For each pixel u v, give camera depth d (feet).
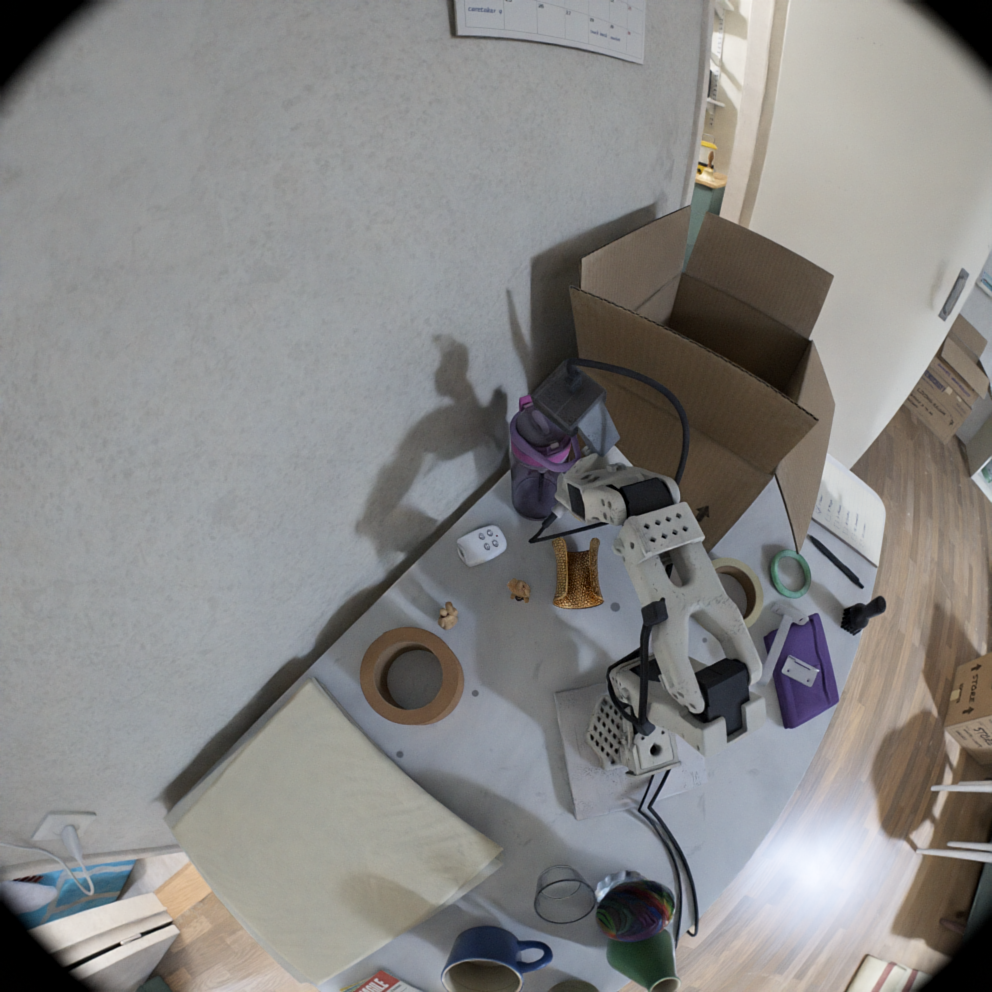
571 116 0.896
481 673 1.468
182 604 0.854
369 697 1.268
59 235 0.222
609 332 1.139
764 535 1.723
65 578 0.490
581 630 1.547
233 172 0.430
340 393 0.986
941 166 1.085
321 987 0.560
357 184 0.647
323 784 1.115
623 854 1.039
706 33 0.813
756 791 1.101
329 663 1.483
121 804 0.751
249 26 0.205
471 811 1.173
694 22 0.747
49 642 0.456
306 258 0.681
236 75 0.276
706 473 1.365
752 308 1.730
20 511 0.346
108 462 0.527
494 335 1.363
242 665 1.192
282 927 0.695
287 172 0.514
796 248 3.329
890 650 3.282
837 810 2.346
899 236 2.120
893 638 3.357
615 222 1.494
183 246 0.451
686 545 0.820
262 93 0.343
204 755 1.194
